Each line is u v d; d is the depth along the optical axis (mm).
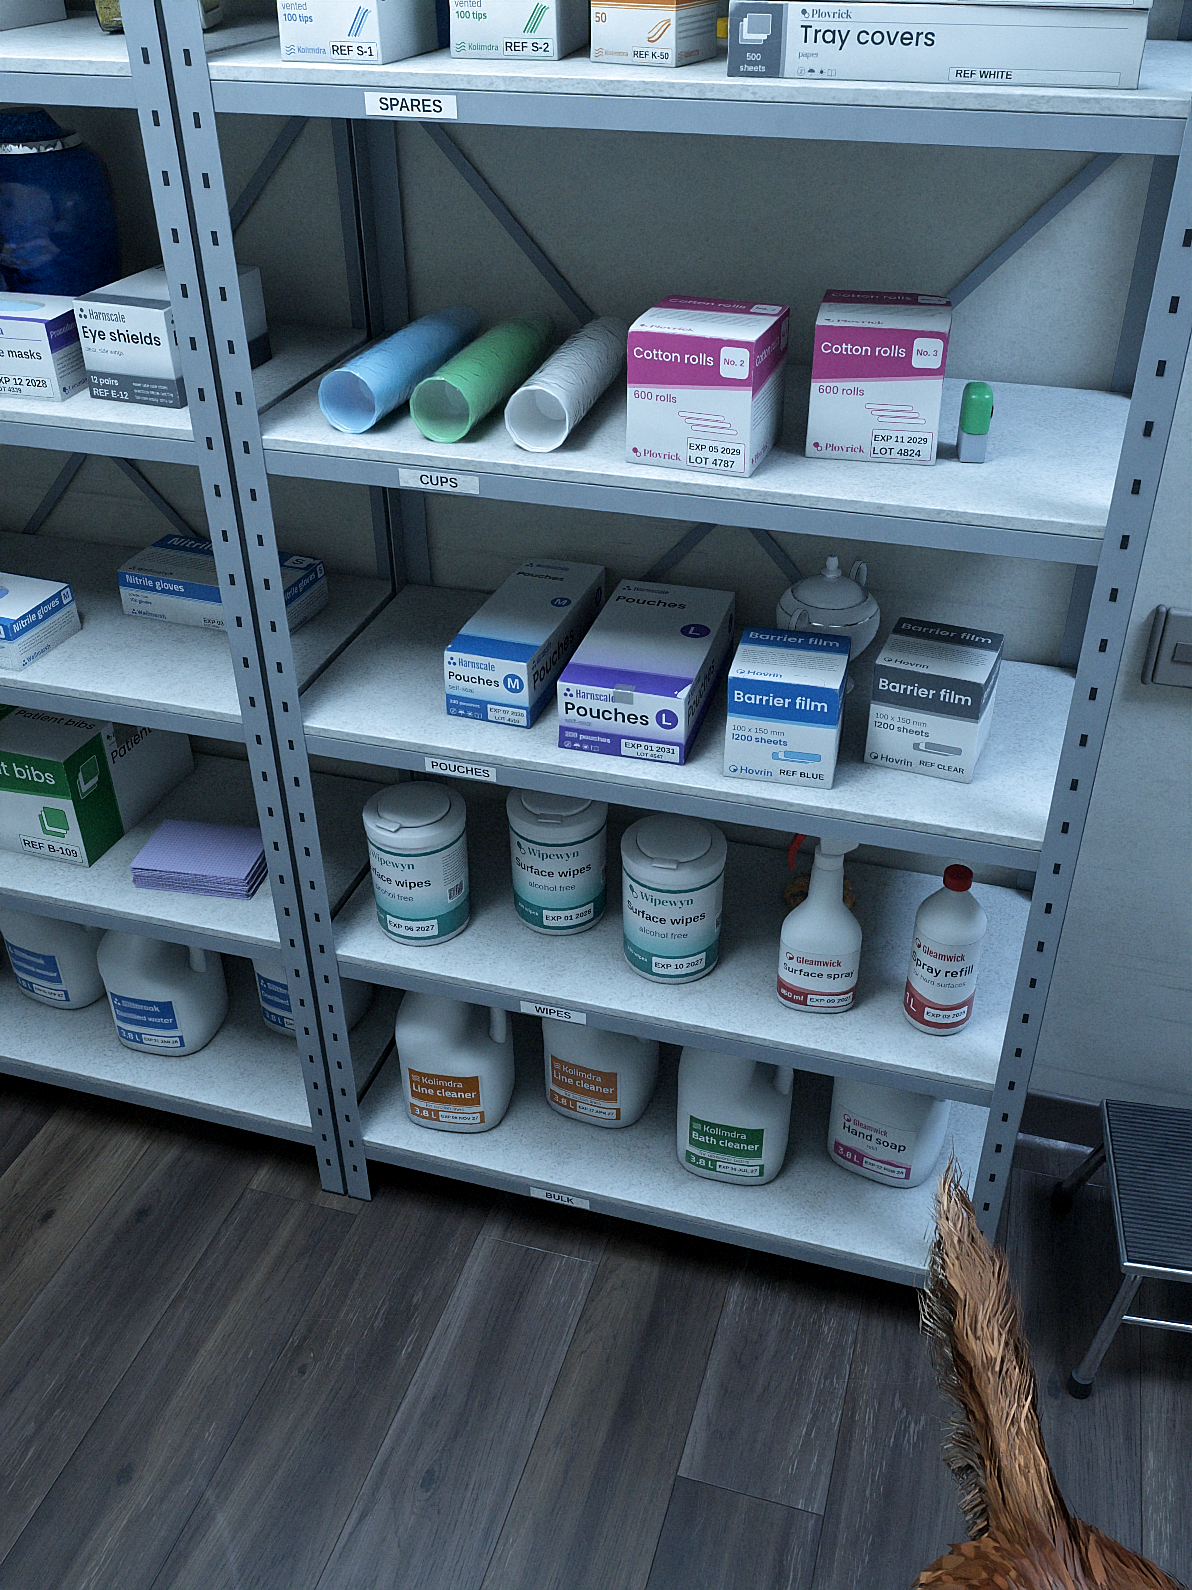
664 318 1345
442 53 1317
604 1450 1772
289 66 1252
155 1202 2097
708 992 1770
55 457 2037
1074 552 1282
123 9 1264
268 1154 2172
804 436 1451
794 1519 1698
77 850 1978
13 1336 1911
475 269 1713
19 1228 2059
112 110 1737
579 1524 1694
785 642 1542
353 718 1657
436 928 1832
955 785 1535
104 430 1510
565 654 1709
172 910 1910
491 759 1597
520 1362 1874
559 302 1705
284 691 1626
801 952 1689
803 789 1530
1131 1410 1813
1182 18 1365
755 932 1866
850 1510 1707
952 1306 1259
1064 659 1746
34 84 1327
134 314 1485
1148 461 1219
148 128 1316
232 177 1739
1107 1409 1814
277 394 1568
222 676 1742
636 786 1560
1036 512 1285
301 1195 2106
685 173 1586
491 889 1945
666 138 1572
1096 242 1505
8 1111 2248
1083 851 1901
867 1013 1737
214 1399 1832
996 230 1526
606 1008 1751
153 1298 1959
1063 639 1732
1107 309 1537
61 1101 2266
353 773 2194
